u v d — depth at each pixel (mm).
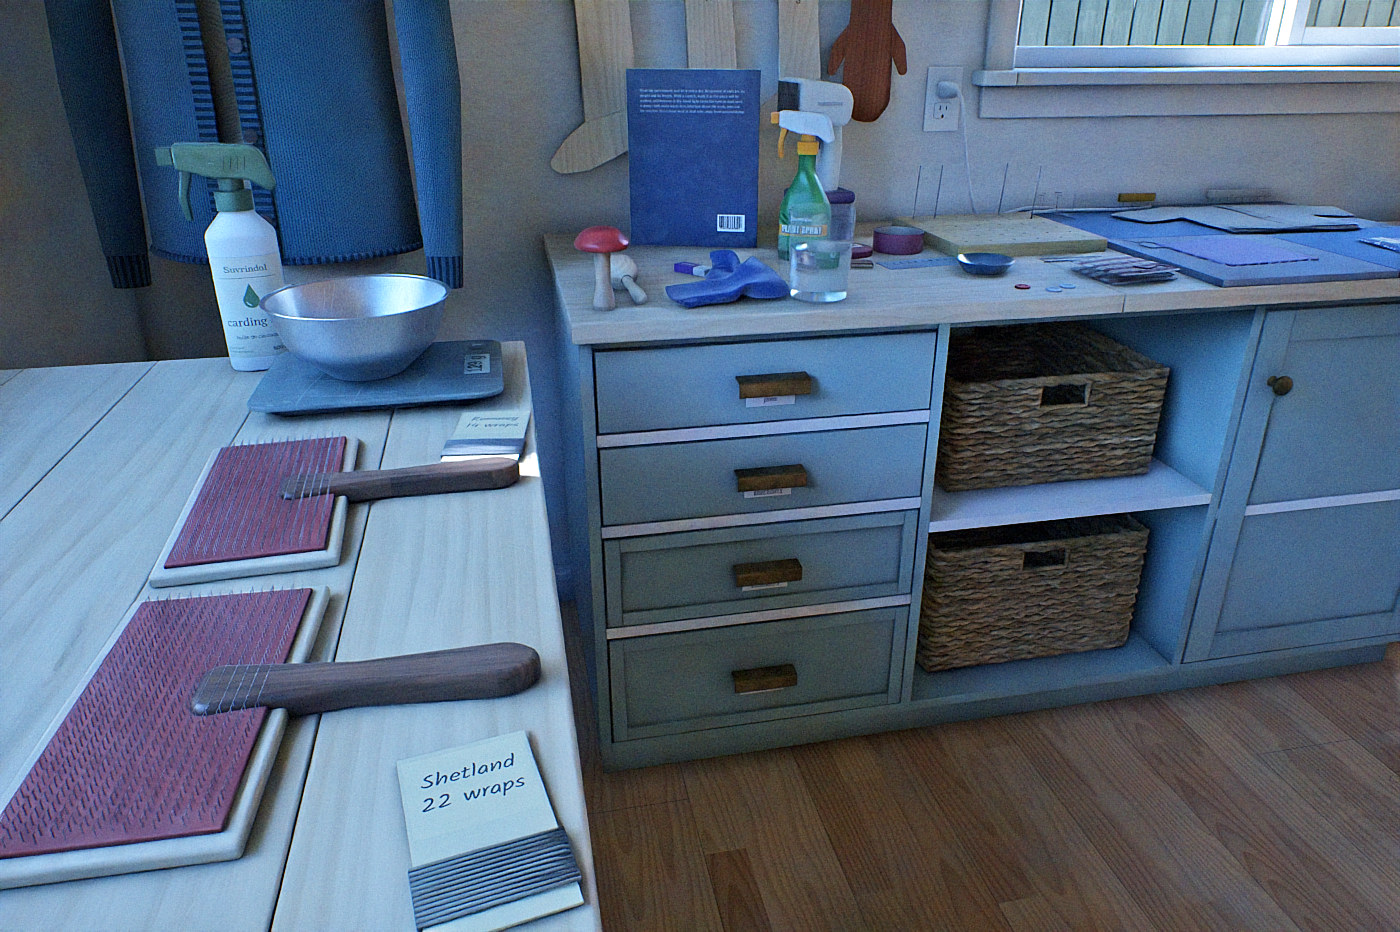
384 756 458
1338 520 1665
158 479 740
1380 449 1620
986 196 1923
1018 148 1897
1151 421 1598
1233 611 1699
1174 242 1616
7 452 787
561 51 1656
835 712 1594
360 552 641
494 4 1606
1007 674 1688
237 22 1149
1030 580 1650
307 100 1204
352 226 1275
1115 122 1918
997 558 1615
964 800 1539
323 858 401
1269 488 1603
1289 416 1552
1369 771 1602
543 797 429
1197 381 1588
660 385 1297
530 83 1665
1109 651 1752
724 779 1581
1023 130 1884
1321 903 1359
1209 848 1450
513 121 1684
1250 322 1464
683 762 1617
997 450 1551
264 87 1184
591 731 1689
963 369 1927
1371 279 1444
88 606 577
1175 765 1614
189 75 1173
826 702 1579
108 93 1269
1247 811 1519
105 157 1286
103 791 416
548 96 1680
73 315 1424
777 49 1728
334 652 536
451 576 610
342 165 1247
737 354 1303
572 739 470
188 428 835
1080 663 1718
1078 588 1678
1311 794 1553
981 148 1881
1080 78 1821
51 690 503
